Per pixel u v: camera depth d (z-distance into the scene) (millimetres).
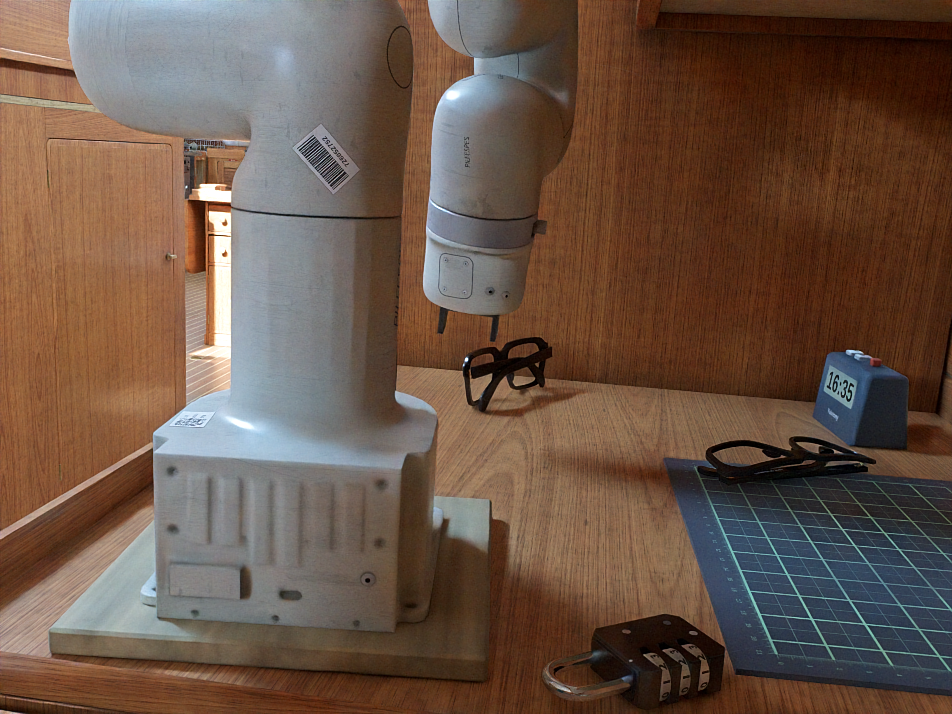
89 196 2309
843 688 401
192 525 391
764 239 890
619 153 894
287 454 393
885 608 472
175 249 2790
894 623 456
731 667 413
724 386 925
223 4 398
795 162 872
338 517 390
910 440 795
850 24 826
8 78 1967
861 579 505
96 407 2428
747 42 857
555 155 650
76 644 389
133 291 2565
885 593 489
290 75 388
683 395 907
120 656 390
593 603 466
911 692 401
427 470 411
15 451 2103
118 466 557
